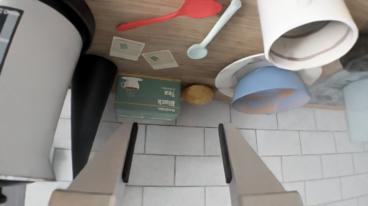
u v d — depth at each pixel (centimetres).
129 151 9.3
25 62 17.6
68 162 45.2
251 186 7.9
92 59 34.4
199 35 30.6
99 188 7.5
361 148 63.2
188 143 52.5
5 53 16.2
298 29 21.5
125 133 10.0
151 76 43.2
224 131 10.5
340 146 61.6
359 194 57.2
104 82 35.5
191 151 52.0
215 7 23.9
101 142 48.4
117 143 9.4
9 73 16.4
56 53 20.8
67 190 7.2
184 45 33.1
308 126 61.4
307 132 60.6
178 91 43.8
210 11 24.7
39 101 19.0
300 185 54.4
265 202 7.1
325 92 51.9
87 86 33.6
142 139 50.6
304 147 58.7
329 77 41.8
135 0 23.9
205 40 29.8
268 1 16.9
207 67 39.9
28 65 17.8
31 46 18.1
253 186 7.9
